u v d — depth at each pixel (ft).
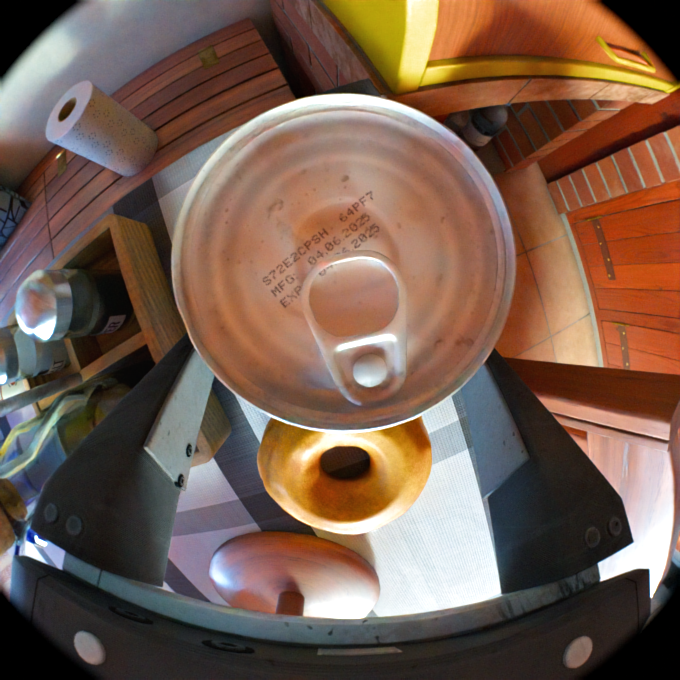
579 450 0.175
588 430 0.470
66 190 1.588
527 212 3.001
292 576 0.641
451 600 0.723
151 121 1.537
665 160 1.133
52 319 0.340
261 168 0.233
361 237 0.242
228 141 0.221
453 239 0.239
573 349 3.201
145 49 1.256
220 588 0.658
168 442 0.207
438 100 0.866
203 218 0.237
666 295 1.746
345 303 0.248
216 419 0.582
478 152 2.800
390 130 0.226
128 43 1.099
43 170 1.552
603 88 0.788
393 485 0.530
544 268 3.081
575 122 1.530
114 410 0.192
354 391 0.251
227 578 0.649
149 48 1.269
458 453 0.645
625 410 0.374
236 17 1.369
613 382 0.459
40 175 1.562
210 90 1.515
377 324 0.247
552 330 3.173
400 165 0.231
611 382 0.464
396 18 0.474
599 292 2.818
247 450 0.648
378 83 0.782
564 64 0.628
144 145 1.427
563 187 2.632
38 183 1.567
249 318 0.249
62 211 1.611
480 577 0.709
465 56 0.635
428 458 0.543
